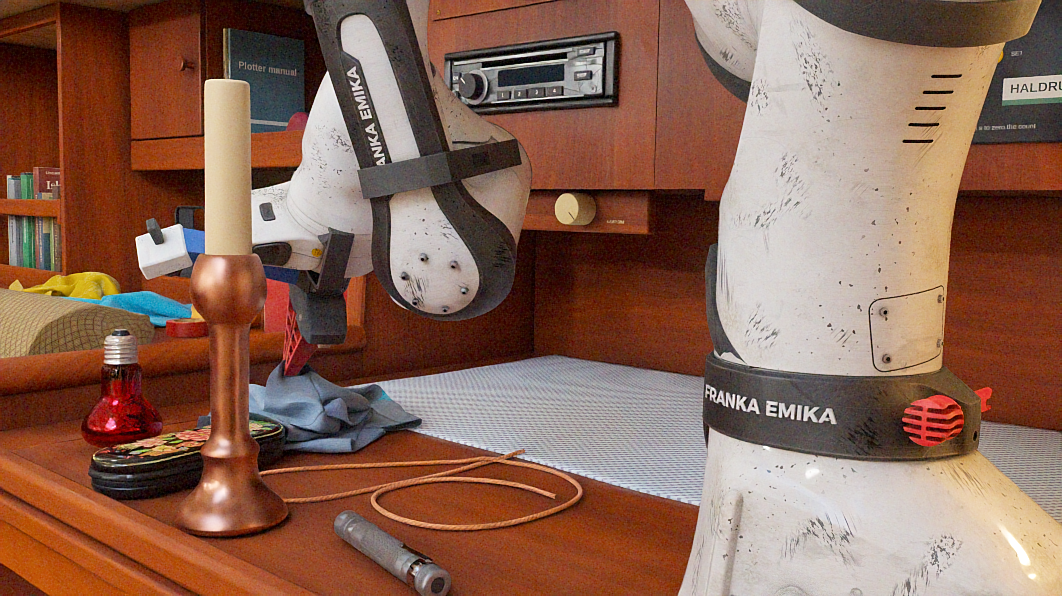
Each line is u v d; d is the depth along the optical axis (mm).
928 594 406
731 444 472
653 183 956
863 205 427
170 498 705
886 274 434
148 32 1718
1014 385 1003
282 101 1705
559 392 1125
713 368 483
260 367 1103
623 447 872
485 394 1105
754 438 456
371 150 629
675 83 933
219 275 619
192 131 1637
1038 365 987
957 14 367
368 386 1025
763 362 456
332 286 767
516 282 1411
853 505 427
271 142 1484
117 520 589
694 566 493
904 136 414
